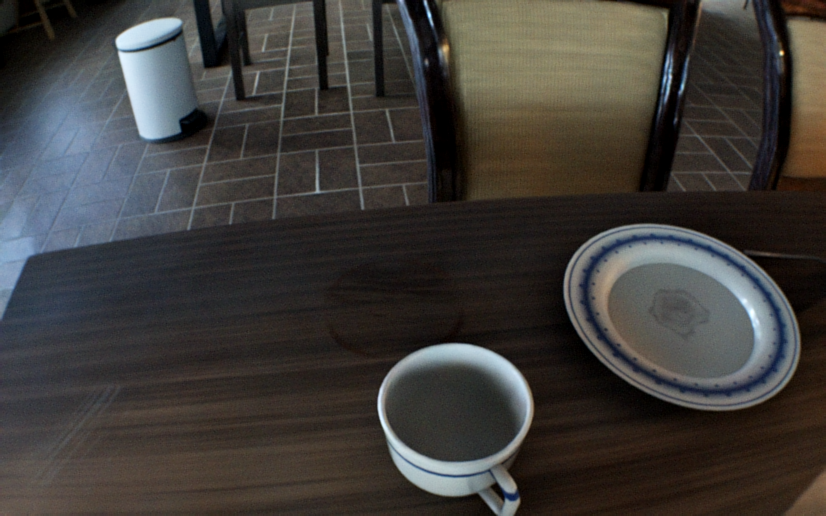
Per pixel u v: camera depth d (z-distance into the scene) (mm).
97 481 367
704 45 3025
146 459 381
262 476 375
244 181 1965
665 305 467
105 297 488
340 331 460
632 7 742
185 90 2125
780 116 892
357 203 1862
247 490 368
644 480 369
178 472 375
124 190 1966
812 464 368
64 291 495
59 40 3371
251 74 2594
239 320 468
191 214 1847
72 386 421
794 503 348
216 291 491
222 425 401
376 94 2363
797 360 407
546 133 830
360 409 411
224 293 489
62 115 2468
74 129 2346
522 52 760
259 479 374
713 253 494
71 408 407
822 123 926
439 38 734
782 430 389
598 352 416
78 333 459
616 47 764
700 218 561
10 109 2615
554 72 780
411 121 2224
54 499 354
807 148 951
